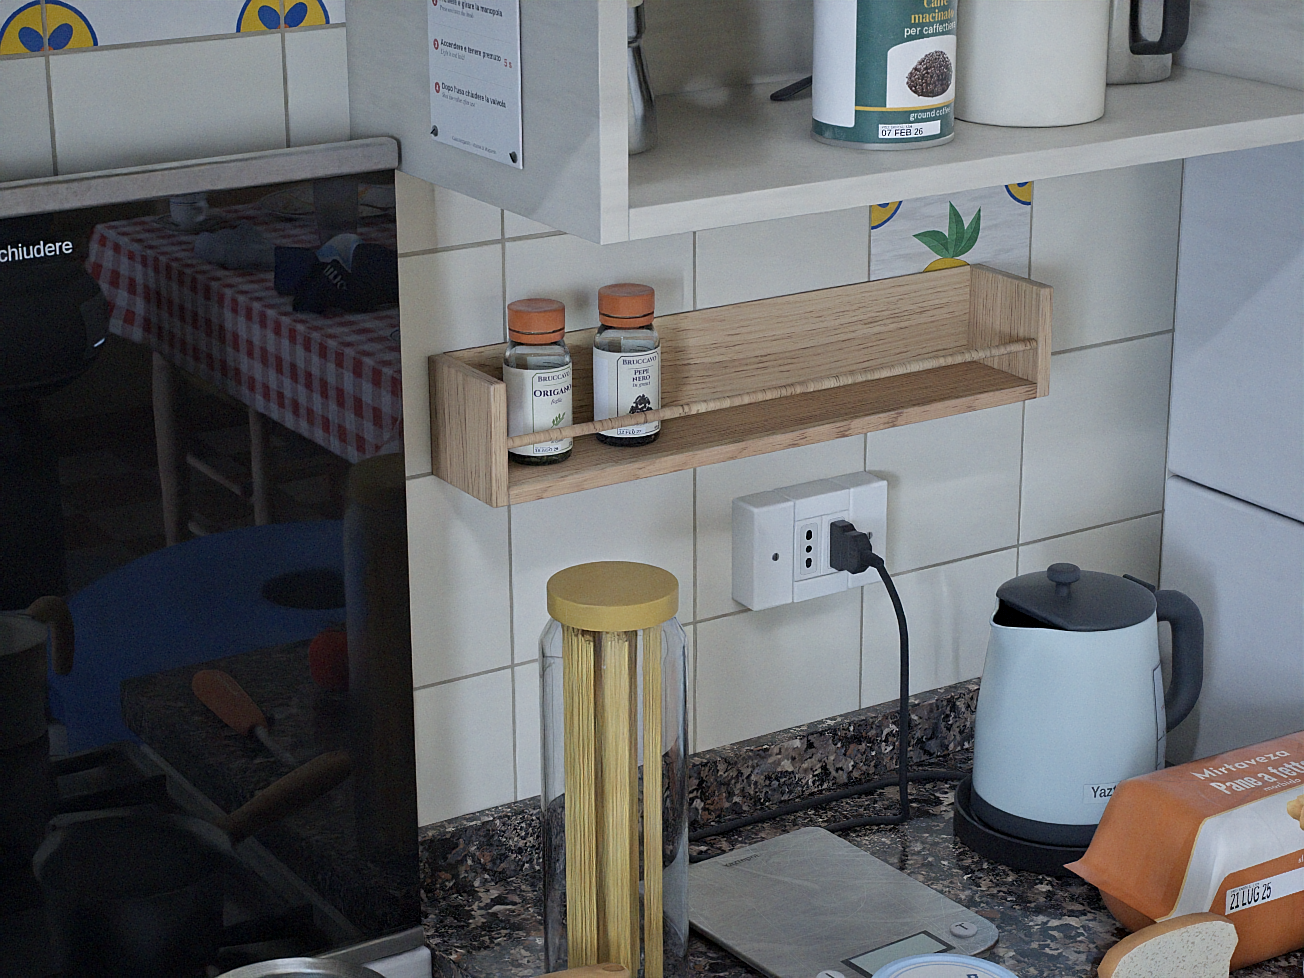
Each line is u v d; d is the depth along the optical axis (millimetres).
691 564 1927
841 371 1948
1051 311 1933
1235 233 1964
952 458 2035
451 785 1864
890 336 1964
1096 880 1779
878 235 1940
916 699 2064
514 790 1897
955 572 2067
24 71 1566
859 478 1972
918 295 1968
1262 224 1940
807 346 1925
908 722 2056
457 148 1571
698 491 1913
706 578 1937
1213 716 2076
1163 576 2096
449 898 1863
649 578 1644
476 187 1560
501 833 1875
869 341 1955
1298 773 1792
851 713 2039
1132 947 1590
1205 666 2073
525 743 1889
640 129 1592
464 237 1754
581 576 1648
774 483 1948
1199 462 2039
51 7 1564
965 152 1598
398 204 1721
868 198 1543
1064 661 1861
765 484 1944
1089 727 1868
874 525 1970
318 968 1662
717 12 1792
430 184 1730
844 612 2017
